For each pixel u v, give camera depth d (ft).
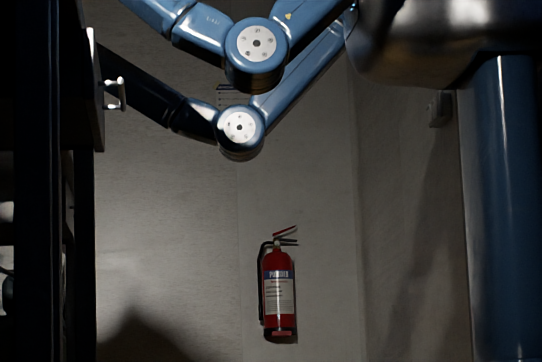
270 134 19.669
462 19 7.966
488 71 8.138
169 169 19.426
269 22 7.276
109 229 19.179
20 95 4.594
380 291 18.025
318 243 19.435
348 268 19.409
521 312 7.812
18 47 4.624
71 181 11.059
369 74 8.628
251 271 19.264
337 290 19.334
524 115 8.037
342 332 19.227
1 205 10.626
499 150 8.016
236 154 9.059
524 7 7.932
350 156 19.724
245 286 19.215
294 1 7.362
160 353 18.922
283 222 19.443
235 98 19.713
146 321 18.986
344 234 19.497
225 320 19.097
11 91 6.055
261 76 7.221
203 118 9.083
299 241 19.414
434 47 8.048
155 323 18.993
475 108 8.292
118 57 9.278
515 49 8.043
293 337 19.146
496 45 7.991
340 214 19.547
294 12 7.338
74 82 6.091
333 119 19.804
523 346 7.777
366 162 18.950
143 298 19.043
